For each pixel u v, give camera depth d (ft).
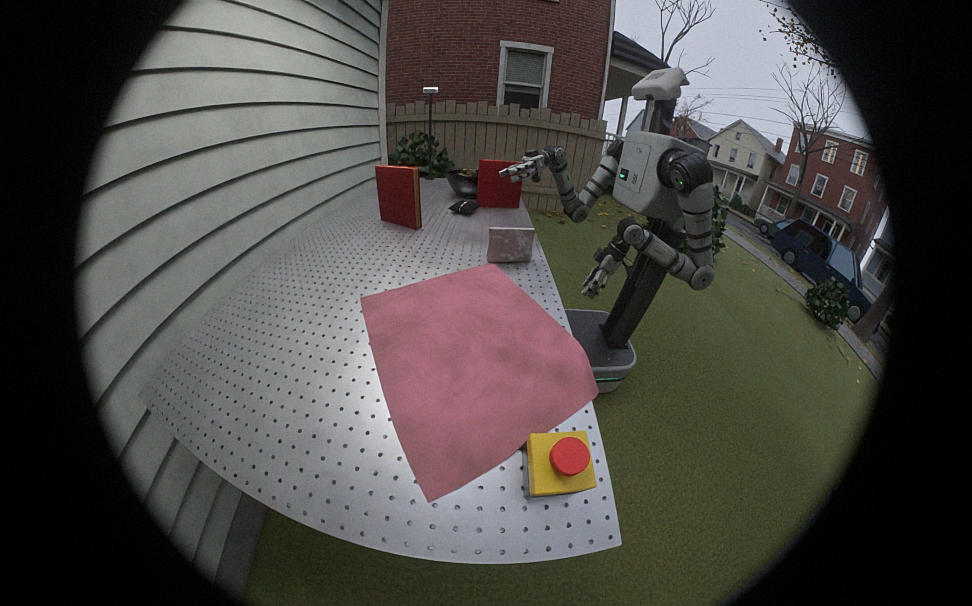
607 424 3.183
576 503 0.619
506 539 0.519
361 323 1.330
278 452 0.625
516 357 1.221
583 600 1.054
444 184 4.434
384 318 1.379
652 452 2.666
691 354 4.345
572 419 0.931
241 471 0.487
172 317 0.983
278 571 0.848
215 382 0.760
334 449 0.715
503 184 3.132
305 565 1.076
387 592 1.103
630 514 1.933
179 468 0.633
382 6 2.894
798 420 2.120
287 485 0.529
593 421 0.916
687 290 6.695
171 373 0.656
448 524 0.556
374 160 4.884
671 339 4.779
